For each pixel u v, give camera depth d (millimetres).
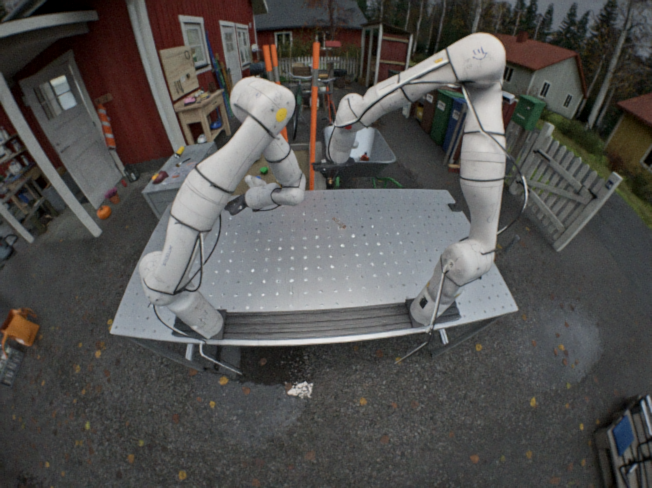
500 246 1948
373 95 413
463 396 1117
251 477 846
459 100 2593
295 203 639
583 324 1294
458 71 284
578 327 1287
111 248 1918
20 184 1782
